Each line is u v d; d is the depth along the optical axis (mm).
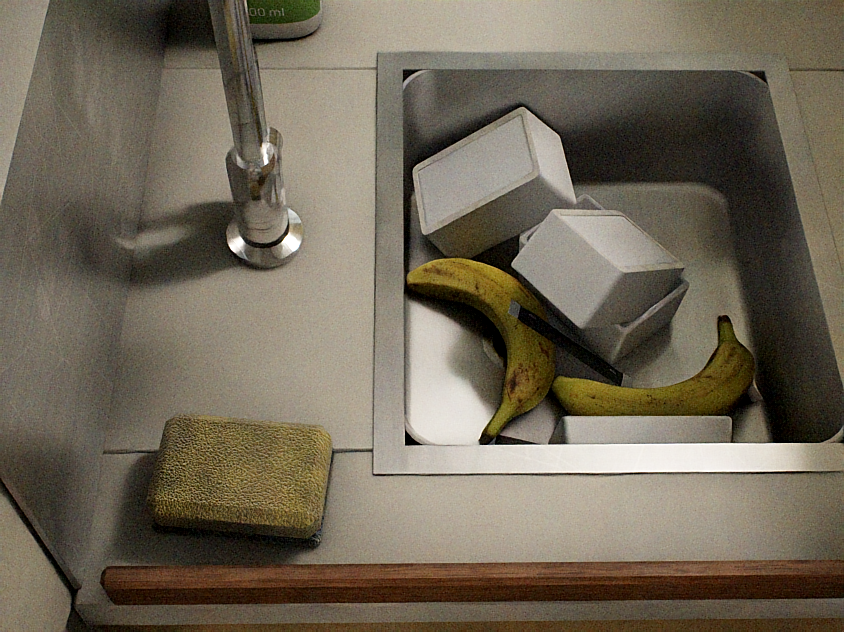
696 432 718
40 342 532
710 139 878
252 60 597
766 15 853
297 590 580
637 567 582
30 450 517
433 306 854
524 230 848
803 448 653
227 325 692
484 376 822
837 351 690
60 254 564
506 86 828
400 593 586
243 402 663
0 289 479
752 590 591
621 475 643
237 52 585
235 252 715
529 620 624
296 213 740
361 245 727
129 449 645
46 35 542
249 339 687
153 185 751
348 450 649
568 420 718
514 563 584
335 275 714
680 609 614
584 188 919
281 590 579
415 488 636
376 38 830
